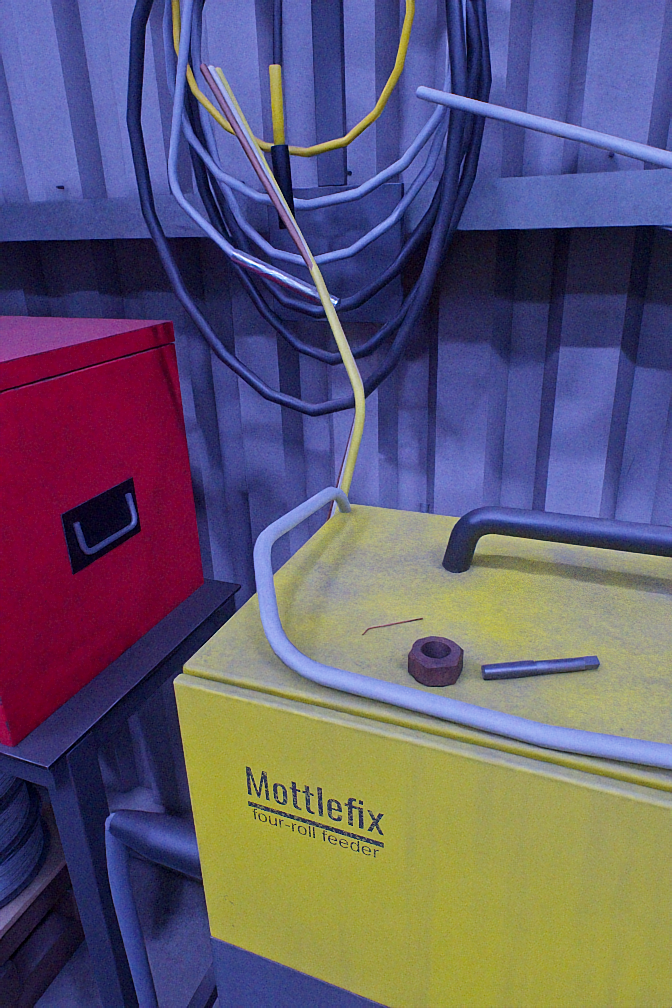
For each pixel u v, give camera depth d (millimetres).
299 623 479
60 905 1559
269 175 780
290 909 469
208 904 503
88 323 1071
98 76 1267
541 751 360
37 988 1479
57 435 879
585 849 355
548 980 401
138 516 1049
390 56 1061
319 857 437
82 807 913
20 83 1333
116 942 1023
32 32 1242
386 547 585
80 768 899
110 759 1980
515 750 365
